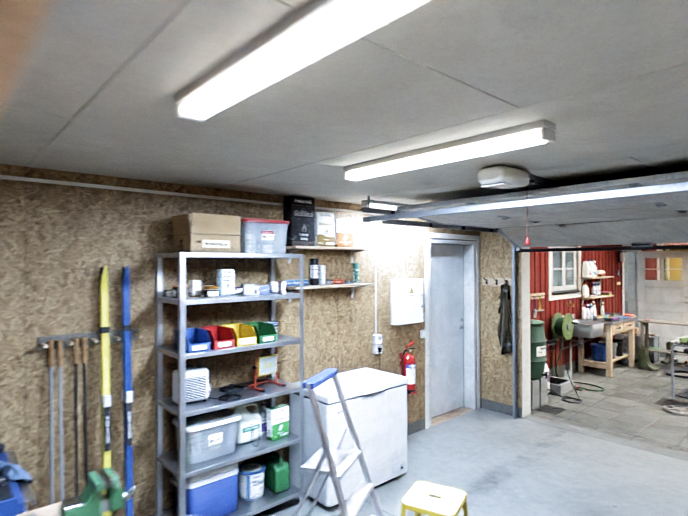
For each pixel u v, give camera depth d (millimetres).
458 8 1032
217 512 3116
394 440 3865
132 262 3084
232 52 1244
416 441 4753
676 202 2944
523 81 1448
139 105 1659
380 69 1356
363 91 1529
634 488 3753
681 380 7182
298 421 3666
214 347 3051
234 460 3110
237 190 3600
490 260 5761
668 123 1891
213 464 3022
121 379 3033
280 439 3448
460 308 5849
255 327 3315
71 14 1052
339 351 4289
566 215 3705
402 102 1635
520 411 5462
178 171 2851
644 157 2503
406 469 3963
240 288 3518
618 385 6897
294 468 3704
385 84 1470
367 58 1283
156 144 2203
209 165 2679
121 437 3030
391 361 4757
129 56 1267
